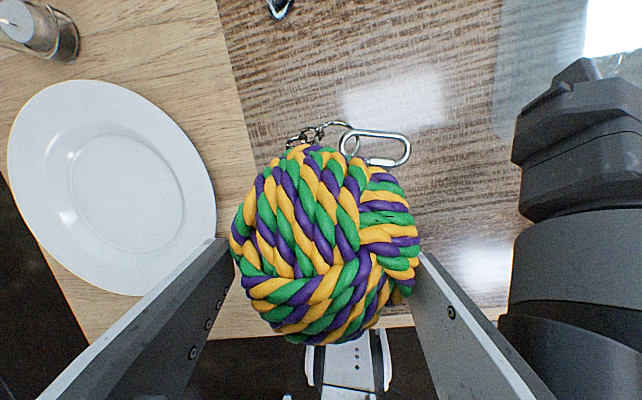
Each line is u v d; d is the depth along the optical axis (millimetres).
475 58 221
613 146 103
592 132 114
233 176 276
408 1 215
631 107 106
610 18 204
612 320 75
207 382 1488
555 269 96
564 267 93
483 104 230
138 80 258
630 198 98
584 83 121
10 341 1566
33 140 264
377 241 62
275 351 1368
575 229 97
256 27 232
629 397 55
